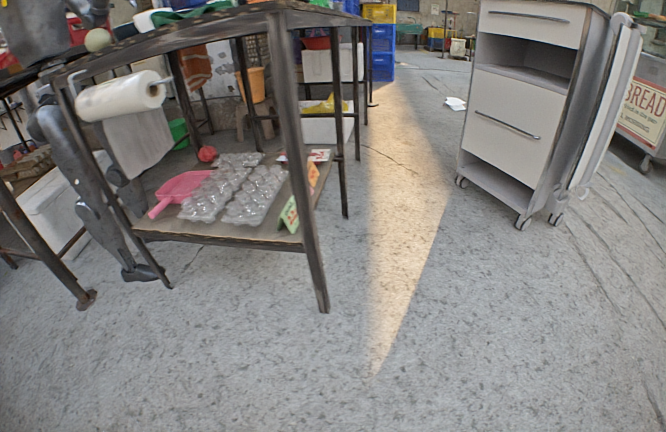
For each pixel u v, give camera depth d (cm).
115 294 82.6
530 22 68.0
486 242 101.7
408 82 338.0
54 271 64.9
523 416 52.1
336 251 100.8
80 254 99.0
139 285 86.8
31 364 54.0
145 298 82.3
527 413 52.5
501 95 90.4
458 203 122.3
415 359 67.7
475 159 129.5
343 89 307.7
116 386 56.3
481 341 70.2
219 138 200.1
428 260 95.9
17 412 40.1
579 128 83.7
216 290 86.7
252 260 97.8
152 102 36.4
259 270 94.0
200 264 96.1
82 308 75.2
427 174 143.4
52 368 55.3
